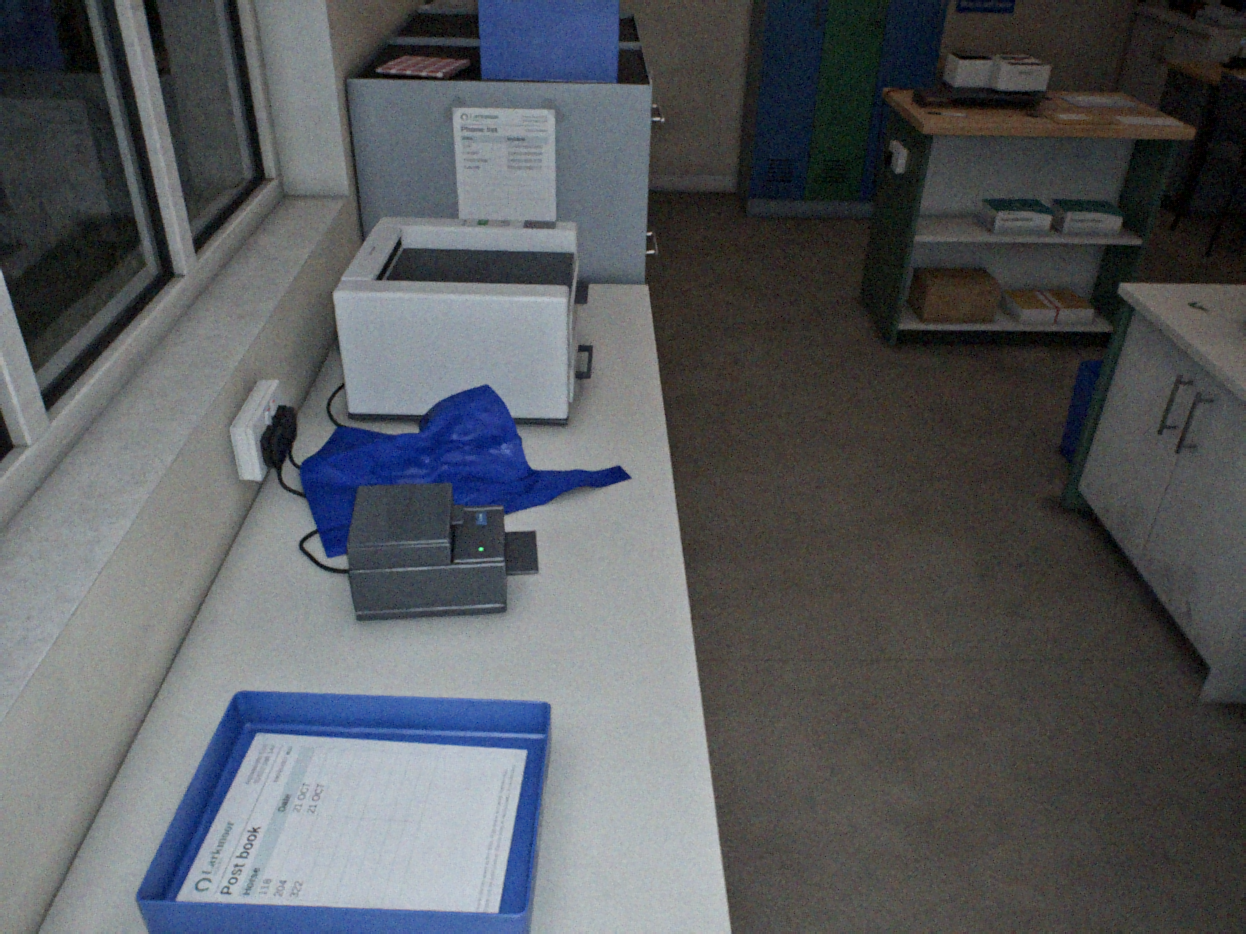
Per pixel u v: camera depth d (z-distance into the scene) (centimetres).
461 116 207.5
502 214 218.6
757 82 515.7
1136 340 276.0
